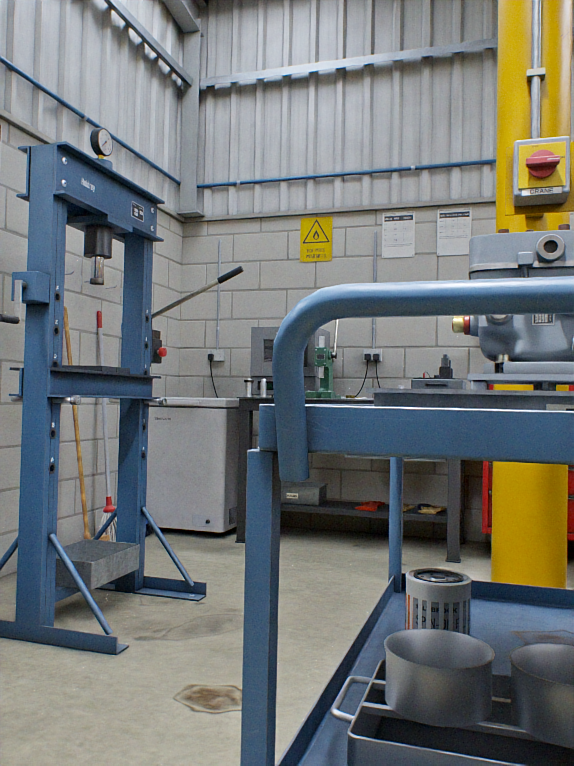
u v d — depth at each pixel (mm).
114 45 3942
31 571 2294
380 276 4358
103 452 3874
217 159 4747
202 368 4722
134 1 4150
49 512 2320
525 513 1533
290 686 1977
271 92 4639
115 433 3992
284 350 521
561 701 607
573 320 968
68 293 3542
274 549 574
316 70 4430
